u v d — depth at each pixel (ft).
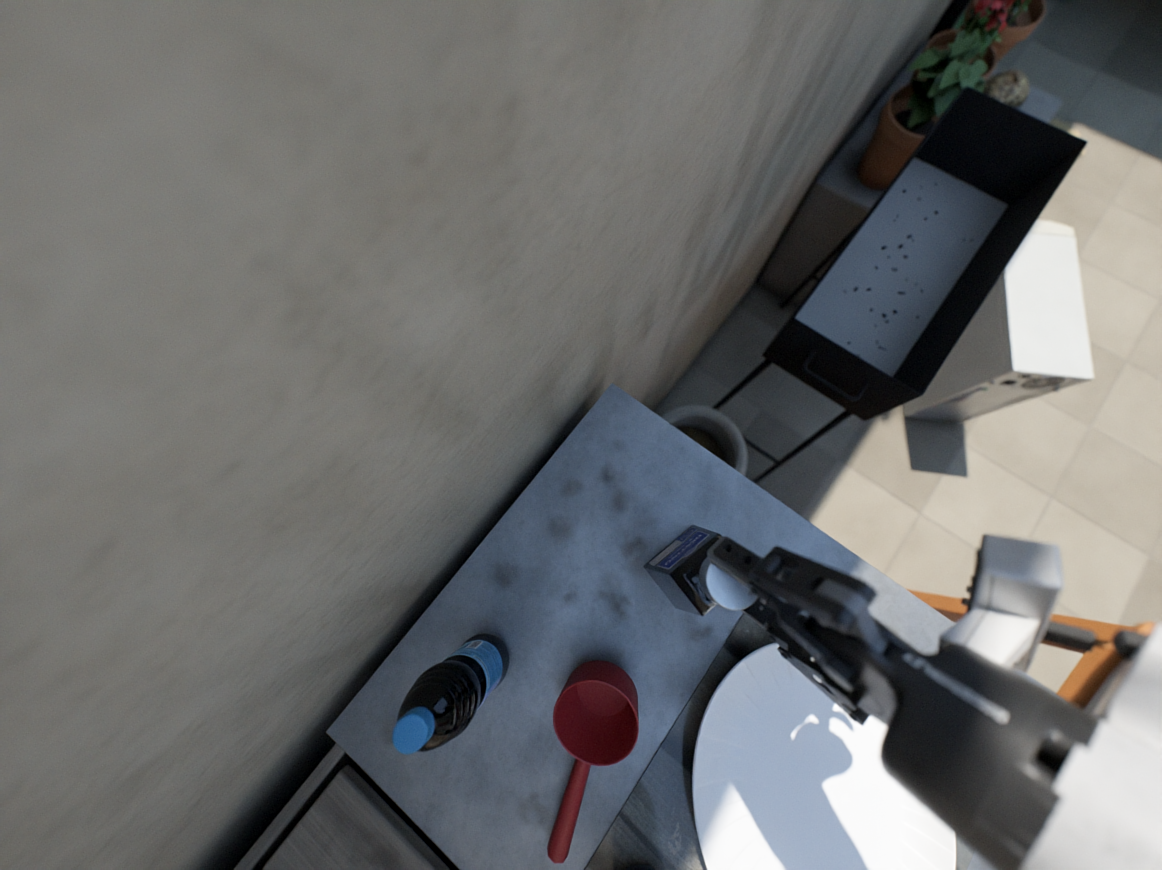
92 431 0.378
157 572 0.525
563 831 1.212
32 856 0.673
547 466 1.563
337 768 1.412
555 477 1.553
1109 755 0.460
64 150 0.274
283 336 0.464
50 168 0.274
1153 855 0.404
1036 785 0.464
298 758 1.510
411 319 0.607
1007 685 0.538
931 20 3.416
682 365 3.934
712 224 1.675
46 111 0.260
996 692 0.531
